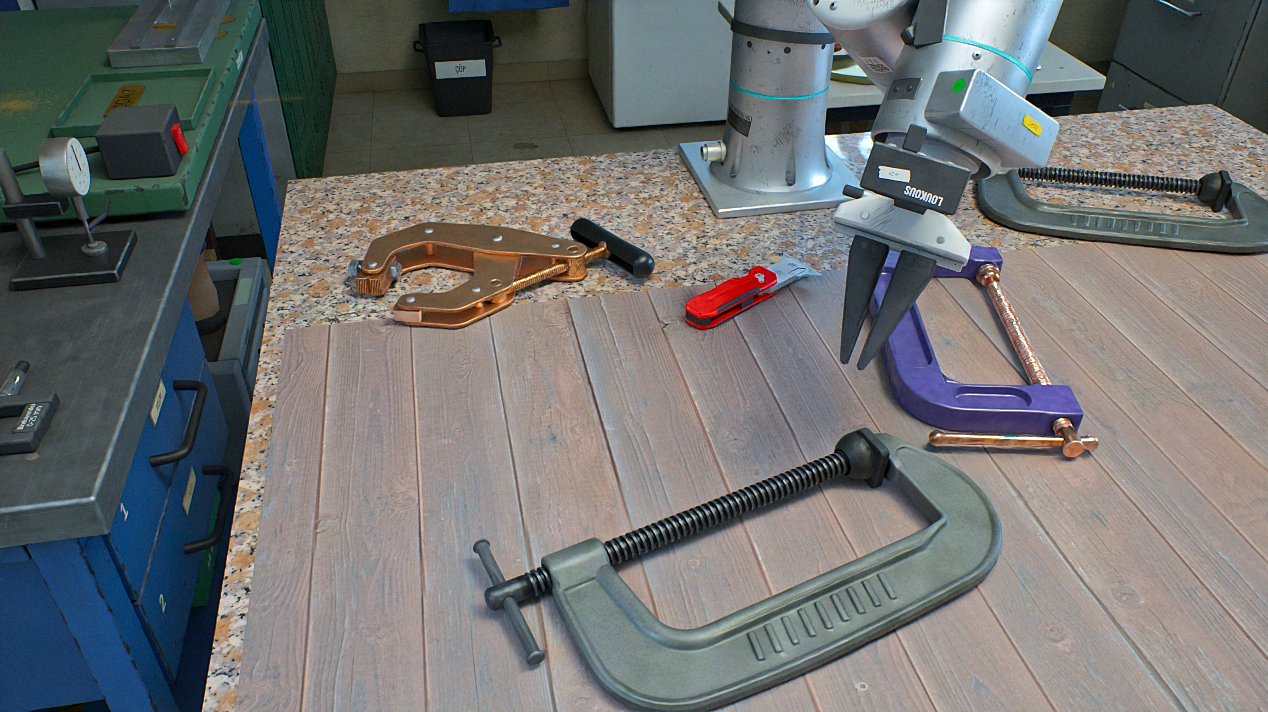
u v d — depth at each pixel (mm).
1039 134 703
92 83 1303
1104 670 679
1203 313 1042
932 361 925
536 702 655
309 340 991
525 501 808
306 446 861
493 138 3363
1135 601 728
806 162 1234
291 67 2568
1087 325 1022
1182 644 697
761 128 1207
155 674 946
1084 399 922
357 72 3655
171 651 986
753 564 754
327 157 3230
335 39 3571
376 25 3570
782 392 927
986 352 982
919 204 658
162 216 1110
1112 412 907
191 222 1101
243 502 809
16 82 1317
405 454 853
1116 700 659
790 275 1071
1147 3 2777
